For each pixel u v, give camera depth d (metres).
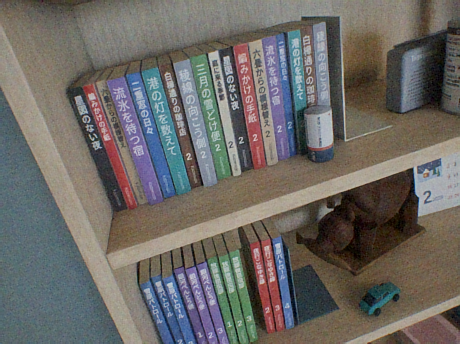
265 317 0.521
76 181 0.315
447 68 0.442
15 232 0.615
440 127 0.429
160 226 0.367
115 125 0.376
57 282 0.676
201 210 0.378
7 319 0.680
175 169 0.406
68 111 0.347
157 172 0.406
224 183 0.421
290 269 0.489
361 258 0.612
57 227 0.632
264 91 0.397
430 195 0.690
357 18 0.601
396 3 0.609
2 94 0.526
